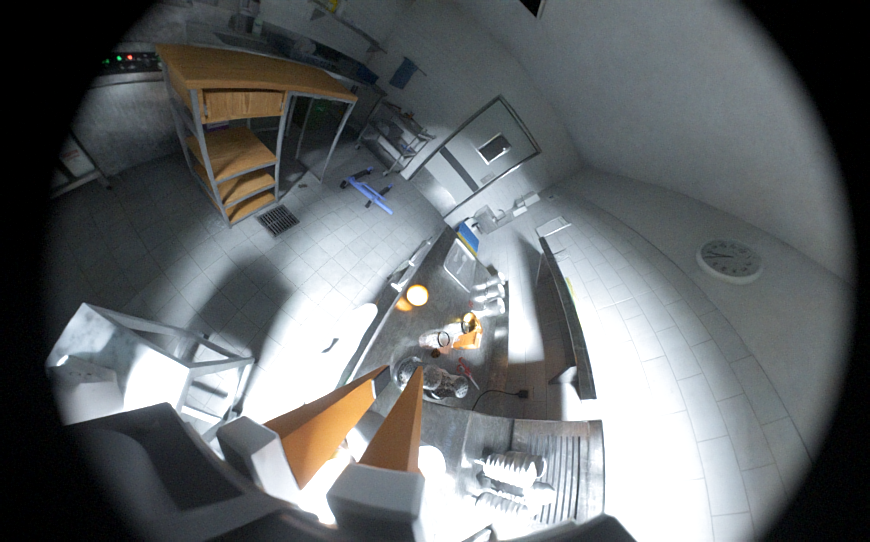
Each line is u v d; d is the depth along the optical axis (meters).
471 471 0.205
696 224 0.273
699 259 0.232
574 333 0.394
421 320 0.572
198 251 0.355
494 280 1.076
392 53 0.918
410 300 0.526
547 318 0.760
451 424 0.284
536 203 1.837
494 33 0.590
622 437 0.212
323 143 1.331
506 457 0.207
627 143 0.592
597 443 0.172
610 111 0.519
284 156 0.922
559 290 0.538
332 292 1.087
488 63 0.940
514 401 0.572
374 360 0.391
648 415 0.195
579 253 0.858
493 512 0.119
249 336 0.544
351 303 1.181
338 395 0.057
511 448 0.311
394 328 0.479
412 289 0.523
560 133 1.358
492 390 0.655
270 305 0.705
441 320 0.648
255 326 0.592
